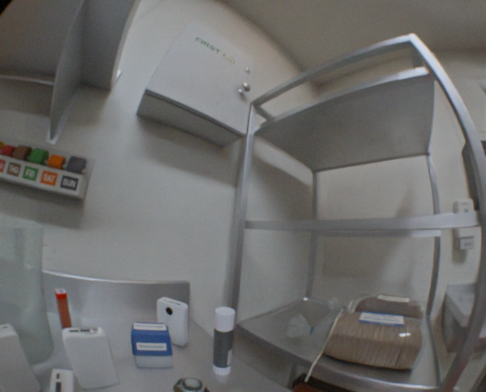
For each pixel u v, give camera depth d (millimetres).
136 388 119
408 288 630
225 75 435
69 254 246
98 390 80
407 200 729
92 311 242
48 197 214
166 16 377
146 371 162
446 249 513
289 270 785
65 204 247
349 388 626
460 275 413
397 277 695
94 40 143
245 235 613
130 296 316
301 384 841
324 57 972
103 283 277
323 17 629
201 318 466
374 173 898
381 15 443
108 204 326
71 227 257
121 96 332
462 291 372
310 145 615
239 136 488
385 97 301
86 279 250
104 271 303
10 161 108
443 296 460
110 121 321
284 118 478
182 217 461
